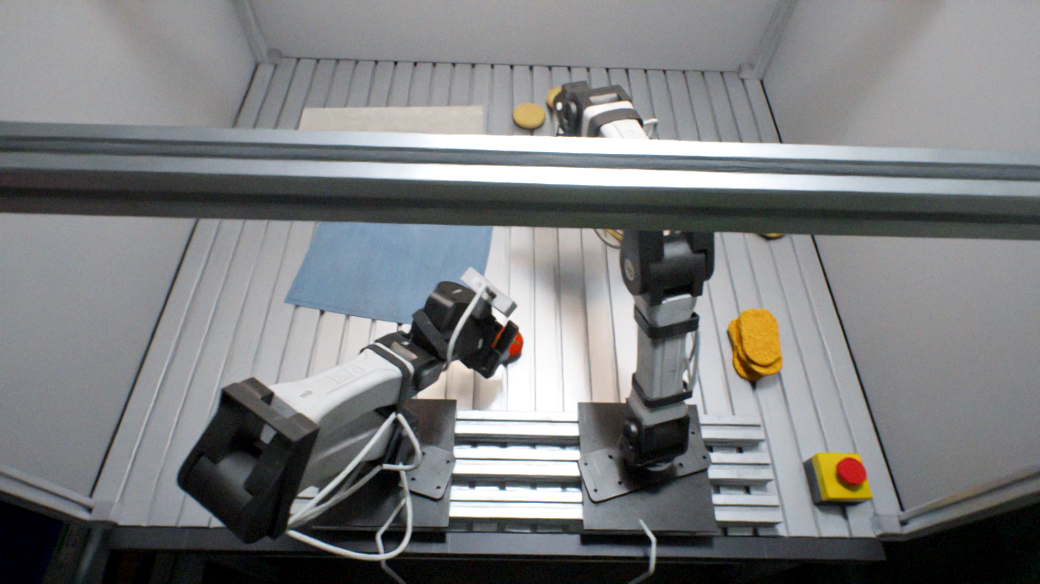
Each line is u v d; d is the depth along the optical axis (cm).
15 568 97.5
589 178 24.9
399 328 108.8
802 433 99.0
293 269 113.7
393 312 109.1
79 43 85.8
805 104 126.6
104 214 26.5
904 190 25.1
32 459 79.1
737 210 26.6
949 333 84.2
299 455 53.7
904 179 25.4
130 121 97.8
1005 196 25.1
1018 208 25.6
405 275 113.6
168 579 143.4
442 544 88.3
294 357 103.7
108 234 93.1
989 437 76.8
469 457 91.1
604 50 145.4
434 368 75.6
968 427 80.3
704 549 89.0
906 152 26.3
